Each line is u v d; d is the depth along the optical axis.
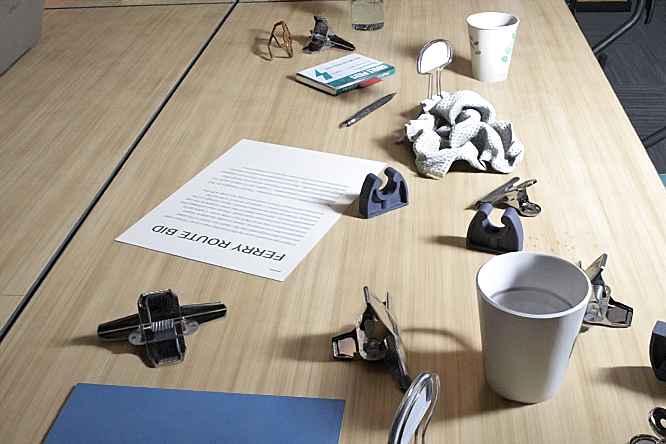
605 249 0.827
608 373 0.668
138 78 1.334
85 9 1.725
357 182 0.978
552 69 1.274
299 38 1.470
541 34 1.425
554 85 1.216
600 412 0.630
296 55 1.390
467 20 1.215
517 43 1.389
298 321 0.751
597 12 3.944
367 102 1.194
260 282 0.808
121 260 0.856
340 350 0.708
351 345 0.714
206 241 0.879
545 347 0.601
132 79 1.331
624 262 0.805
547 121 1.105
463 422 0.629
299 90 1.249
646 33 3.642
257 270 0.825
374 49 1.396
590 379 0.663
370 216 0.903
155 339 0.719
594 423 0.620
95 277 0.831
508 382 0.634
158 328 0.720
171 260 0.851
